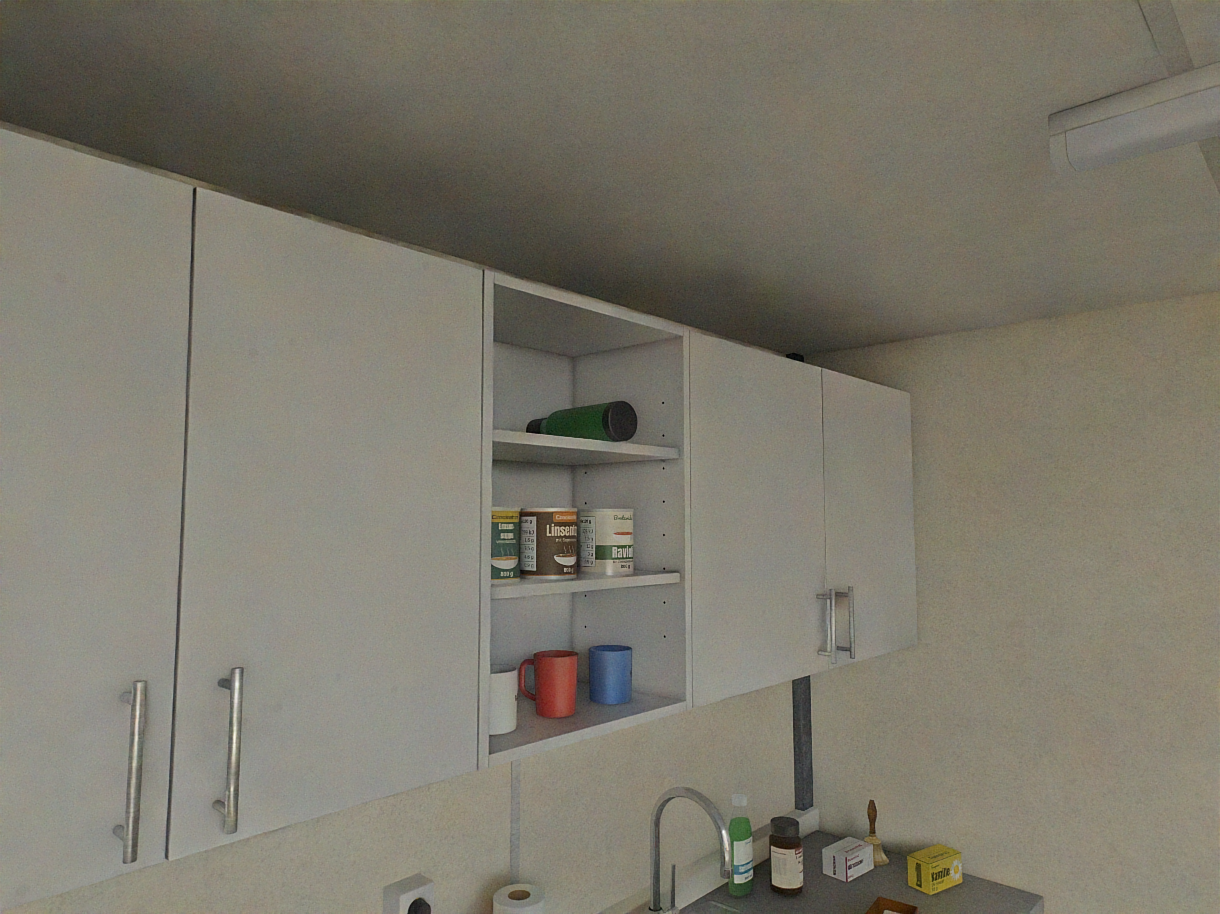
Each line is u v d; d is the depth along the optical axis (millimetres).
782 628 1747
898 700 2328
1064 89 1003
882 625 2114
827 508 1927
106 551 809
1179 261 1669
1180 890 1871
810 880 2114
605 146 1146
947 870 2077
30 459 768
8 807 743
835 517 1954
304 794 945
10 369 760
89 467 802
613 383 1654
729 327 2214
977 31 884
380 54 923
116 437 821
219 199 909
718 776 2185
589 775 1824
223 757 881
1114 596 1985
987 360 2214
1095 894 1981
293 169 1223
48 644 771
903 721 2315
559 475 1692
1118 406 2001
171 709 846
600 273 1730
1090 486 2032
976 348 2235
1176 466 1916
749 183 1272
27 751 755
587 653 1662
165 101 1029
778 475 1769
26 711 756
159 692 838
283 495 944
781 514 1770
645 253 1601
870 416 2128
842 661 1941
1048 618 2079
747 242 1540
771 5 836
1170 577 1912
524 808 1679
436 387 1111
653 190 1297
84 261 809
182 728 852
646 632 1559
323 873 1353
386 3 833
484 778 1607
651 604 1554
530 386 1645
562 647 1673
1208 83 950
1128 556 1970
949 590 2248
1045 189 1302
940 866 2064
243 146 1149
